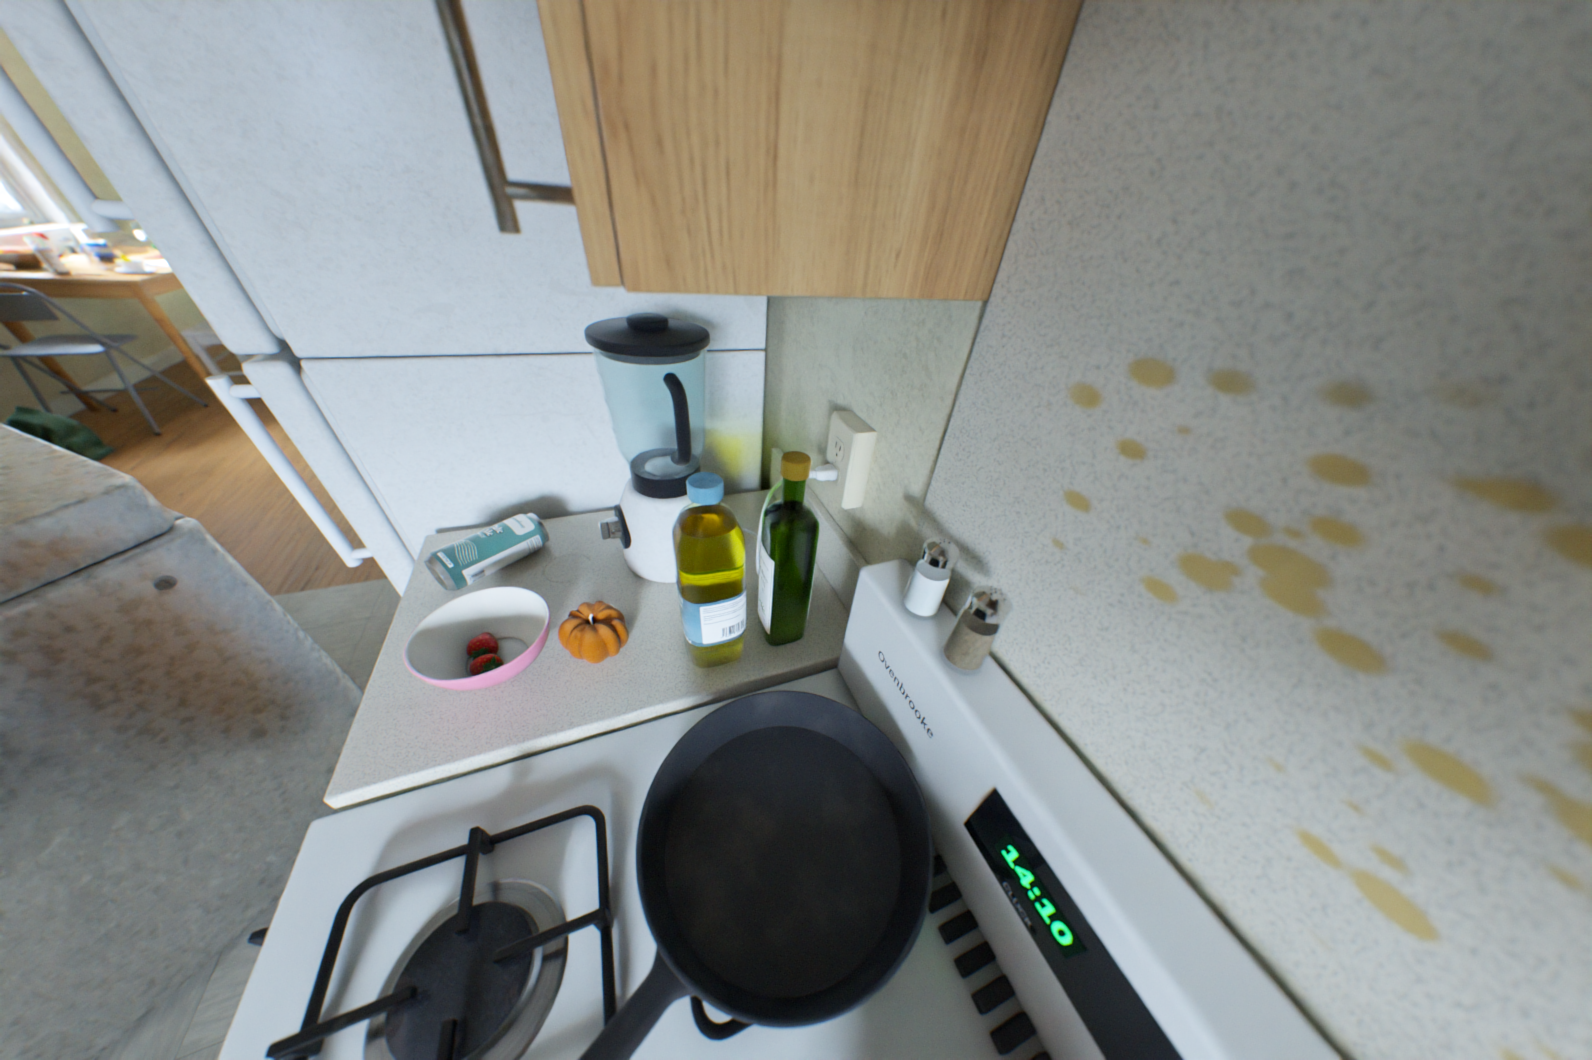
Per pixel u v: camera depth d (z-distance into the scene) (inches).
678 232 10.27
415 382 25.40
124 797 29.82
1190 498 10.07
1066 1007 12.72
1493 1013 7.38
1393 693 7.77
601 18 7.94
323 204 20.14
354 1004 13.67
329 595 70.17
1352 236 7.31
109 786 29.06
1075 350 11.92
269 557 75.45
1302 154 7.65
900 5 9.27
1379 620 7.77
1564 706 6.31
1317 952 9.40
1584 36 5.41
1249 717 9.77
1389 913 8.27
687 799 17.27
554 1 7.66
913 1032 14.19
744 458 36.50
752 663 23.97
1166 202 9.52
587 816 18.18
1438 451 6.91
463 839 17.21
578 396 29.00
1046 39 10.56
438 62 18.89
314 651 39.09
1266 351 8.50
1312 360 7.96
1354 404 7.60
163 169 18.17
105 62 16.46
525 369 26.98
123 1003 33.03
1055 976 12.83
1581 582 6.03
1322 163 7.46
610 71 8.37
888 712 19.85
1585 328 5.71
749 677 23.27
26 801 26.19
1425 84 6.46
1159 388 10.26
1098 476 11.95
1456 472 6.79
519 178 21.89
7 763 25.23
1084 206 11.07
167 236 19.12
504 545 26.80
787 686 23.76
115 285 97.41
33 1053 29.84
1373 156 6.98
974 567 17.04
